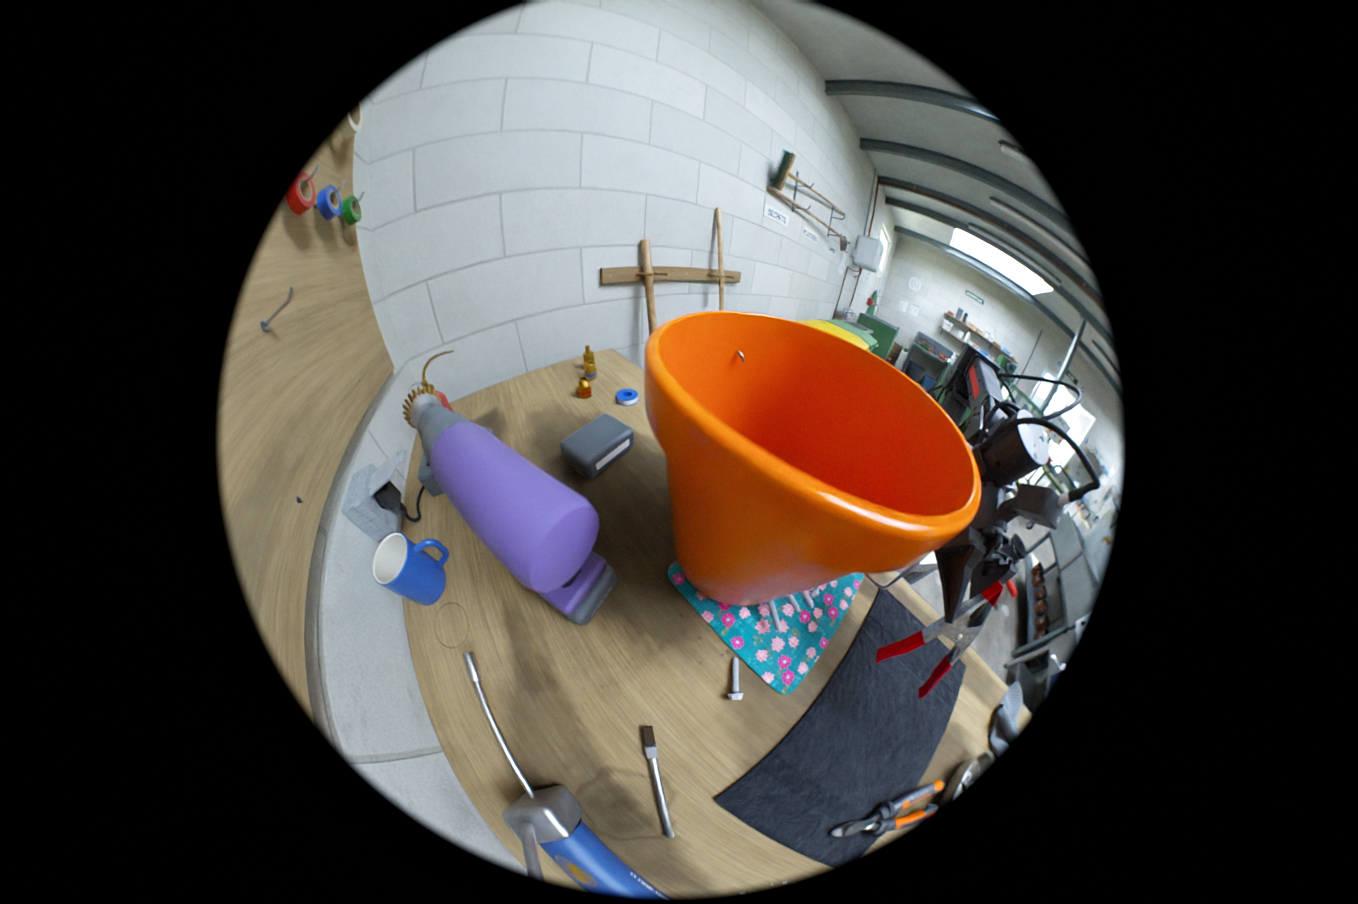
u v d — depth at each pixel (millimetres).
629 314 916
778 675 190
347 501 141
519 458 129
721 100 397
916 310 3206
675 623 246
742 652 217
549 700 156
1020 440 75
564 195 486
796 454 313
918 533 51
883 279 3244
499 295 569
